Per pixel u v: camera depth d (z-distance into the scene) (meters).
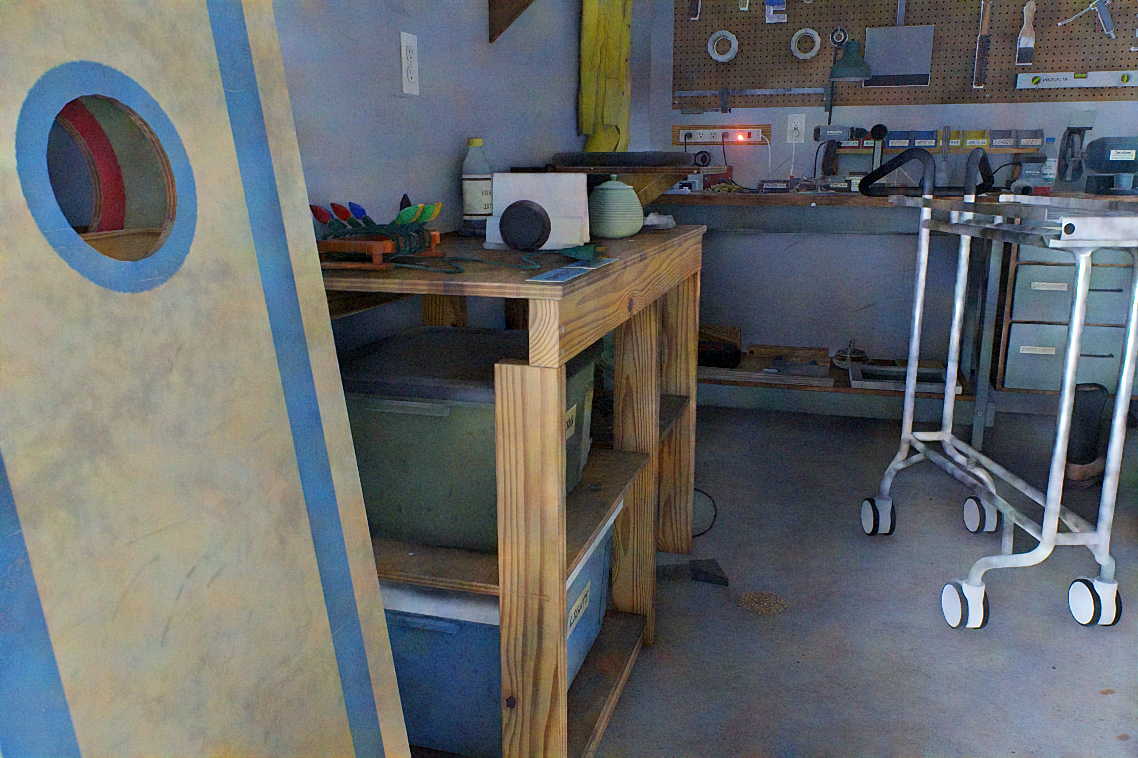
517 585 1.257
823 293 3.900
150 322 0.864
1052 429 3.543
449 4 1.963
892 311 3.835
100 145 0.935
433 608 1.376
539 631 1.264
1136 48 3.340
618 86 2.981
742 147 3.861
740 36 3.740
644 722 1.687
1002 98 3.518
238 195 1.000
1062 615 2.085
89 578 0.778
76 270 0.787
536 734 1.304
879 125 3.374
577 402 1.560
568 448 1.549
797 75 3.711
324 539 1.112
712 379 3.506
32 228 0.747
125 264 0.840
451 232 2.021
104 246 0.894
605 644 1.814
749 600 2.147
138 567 0.830
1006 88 3.507
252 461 0.993
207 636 0.909
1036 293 3.087
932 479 2.984
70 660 0.755
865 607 2.124
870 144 3.574
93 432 0.792
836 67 3.219
